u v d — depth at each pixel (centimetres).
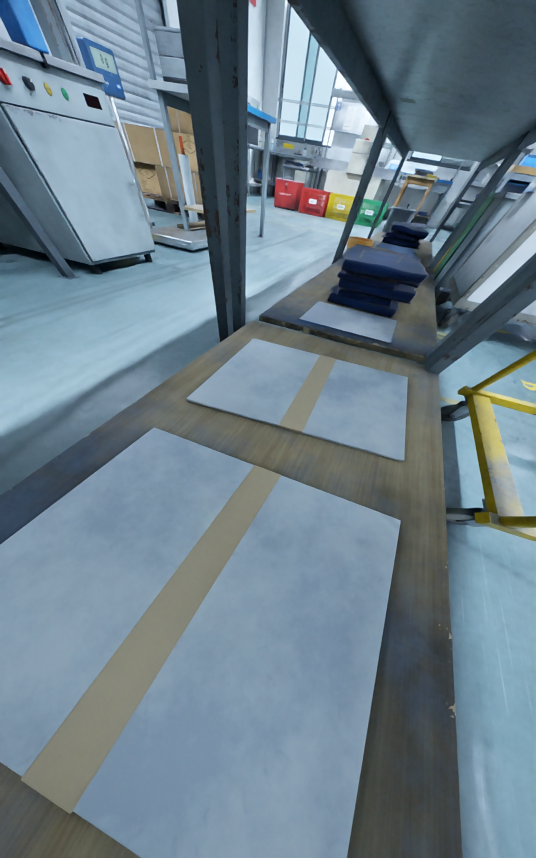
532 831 27.7
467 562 47.6
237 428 37.3
